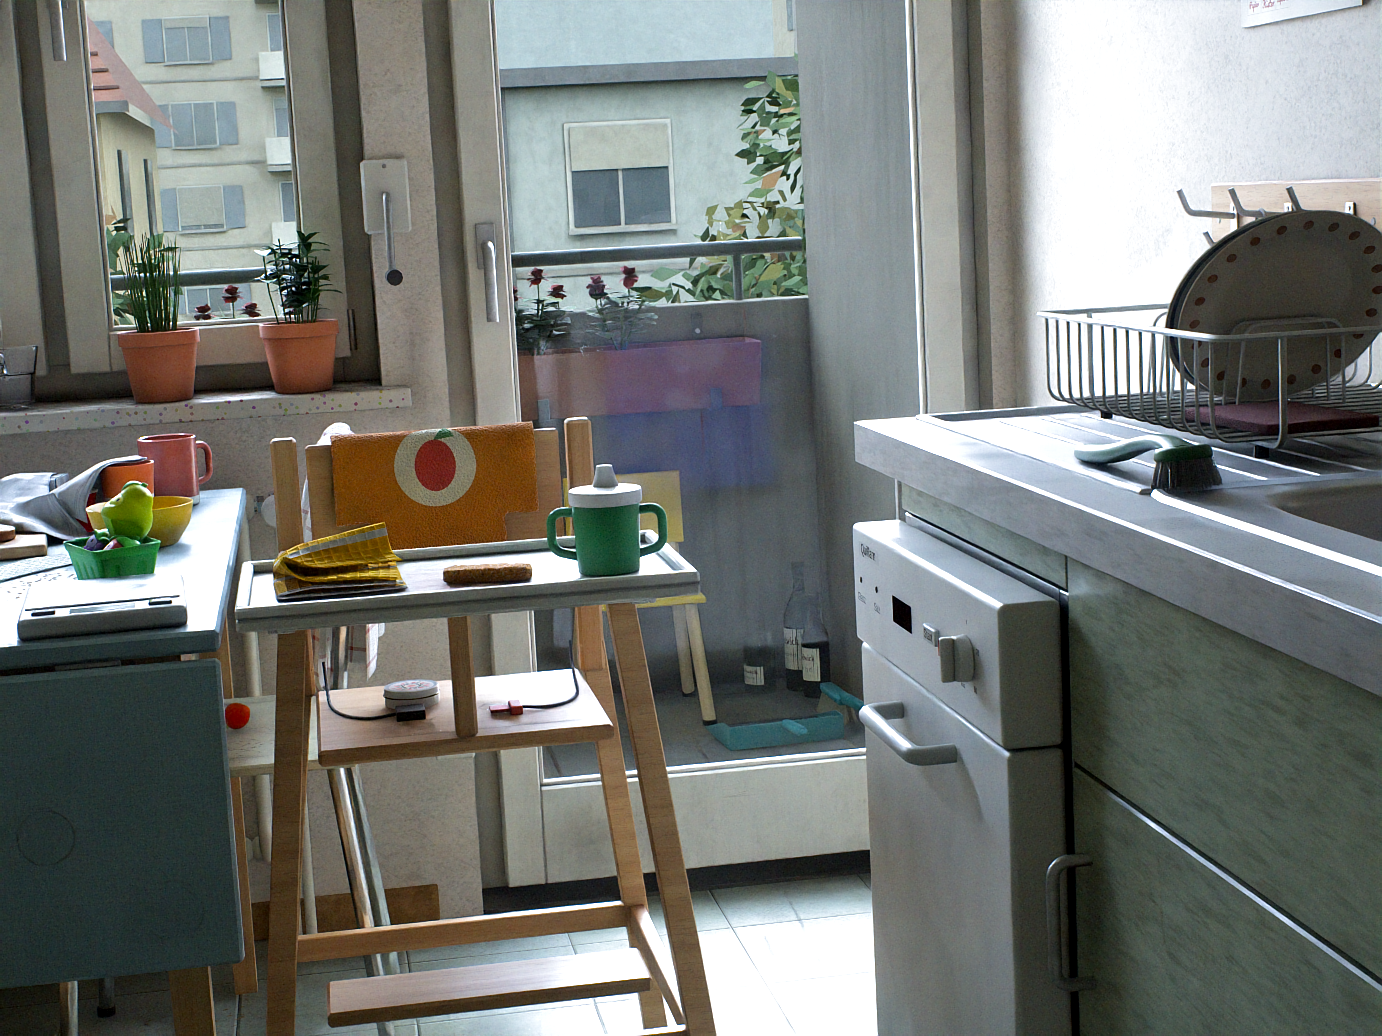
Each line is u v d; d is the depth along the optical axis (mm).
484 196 3339
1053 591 1658
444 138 3374
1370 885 1173
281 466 2536
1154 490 1556
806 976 3133
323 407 3269
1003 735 1637
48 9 3258
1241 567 1268
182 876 2074
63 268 3311
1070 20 3150
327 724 2427
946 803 1815
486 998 2252
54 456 3268
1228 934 1369
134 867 2065
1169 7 2795
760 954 3232
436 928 2729
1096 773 1586
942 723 1809
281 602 2142
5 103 3265
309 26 3327
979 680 1682
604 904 2773
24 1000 3202
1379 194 2253
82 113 3286
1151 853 1489
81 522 2771
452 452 2563
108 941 2068
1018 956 1661
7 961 2053
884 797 2022
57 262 3364
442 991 2272
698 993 2334
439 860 3455
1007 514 1685
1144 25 2880
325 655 2841
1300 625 1191
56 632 2077
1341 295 1902
